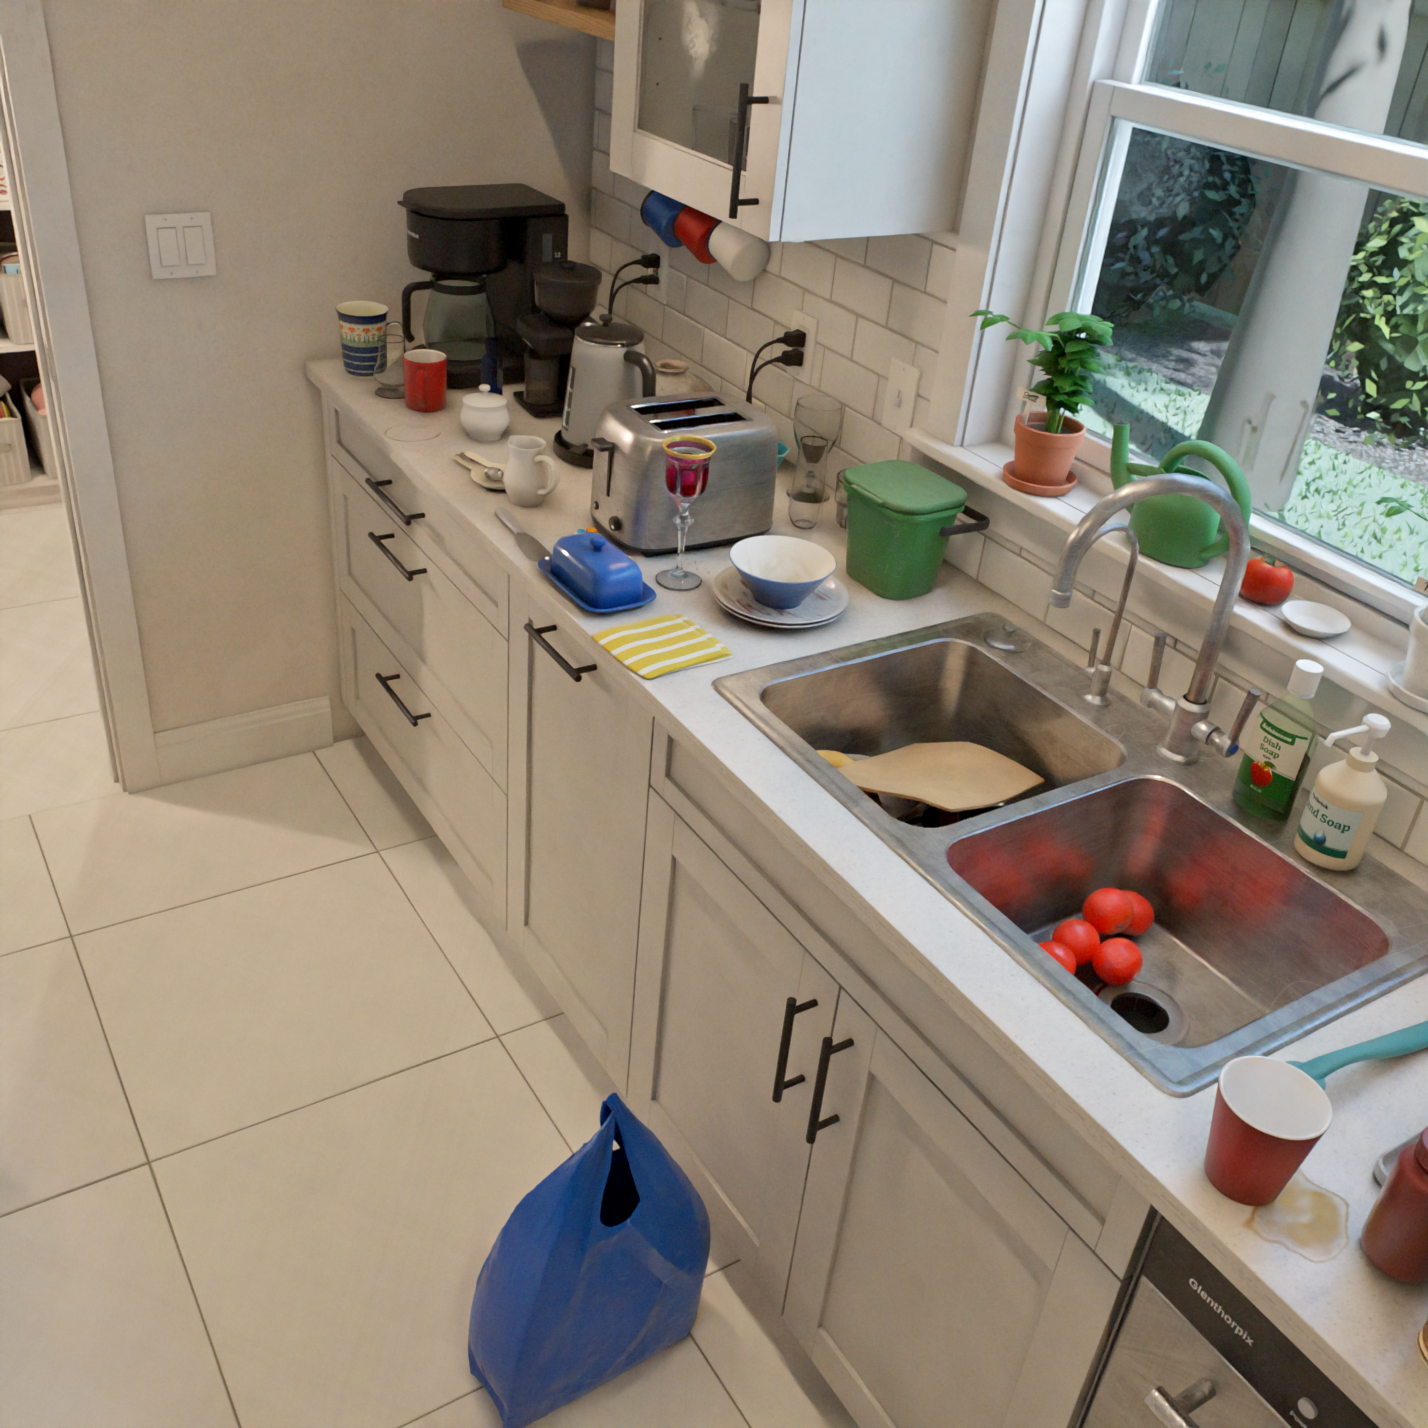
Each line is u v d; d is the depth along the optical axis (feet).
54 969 8.390
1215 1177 3.873
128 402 8.635
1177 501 5.868
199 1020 8.140
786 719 6.210
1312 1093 3.820
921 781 5.941
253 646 9.915
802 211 6.210
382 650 9.360
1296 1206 3.862
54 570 12.640
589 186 9.565
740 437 6.904
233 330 8.762
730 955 6.084
